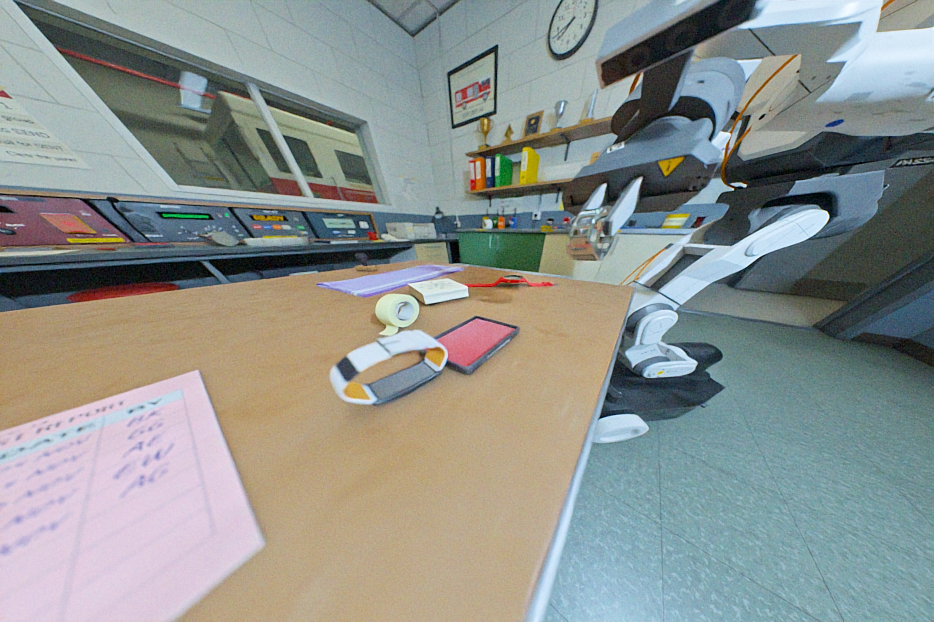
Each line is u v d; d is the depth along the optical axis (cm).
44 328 24.6
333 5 139.7
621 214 17.0
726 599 41.3
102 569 7.2
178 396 14.6
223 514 8.6
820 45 15.4
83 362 18.4
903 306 121.4
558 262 184.7
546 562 7.5
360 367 11.0
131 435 11.8
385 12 159.5
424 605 6.6
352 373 10.8
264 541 7.9
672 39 12.7
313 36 138.8
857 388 97.1
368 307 31.7
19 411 13.4
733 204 44.1
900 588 42.6
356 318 27.8
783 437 73.8
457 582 7.0
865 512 54.2
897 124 17.9
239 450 11.1
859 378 103.7
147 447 11.2
